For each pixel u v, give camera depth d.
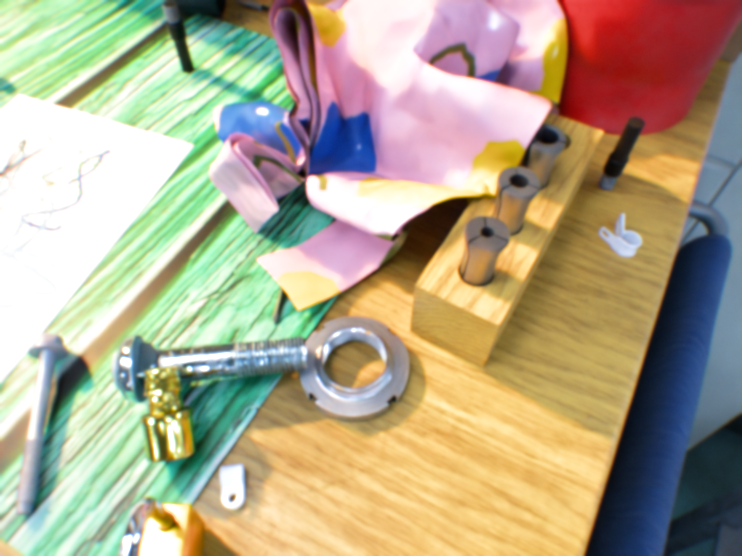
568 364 0.309
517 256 0.293
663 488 0.357
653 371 0.425
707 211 0.499
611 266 0.347
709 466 1.201
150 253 0.344
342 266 0.337
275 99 0.427
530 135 0.293
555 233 0.361
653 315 0.328
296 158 0.334
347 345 0.314
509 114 0.293
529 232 0.302
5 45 0.461
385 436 0.285
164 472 0.270
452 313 0.283
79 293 0.327
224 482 0.263
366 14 0.344
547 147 0.294
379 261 0.339
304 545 0.256
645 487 0.360
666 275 0.344
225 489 0.264
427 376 0.304
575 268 0.345
